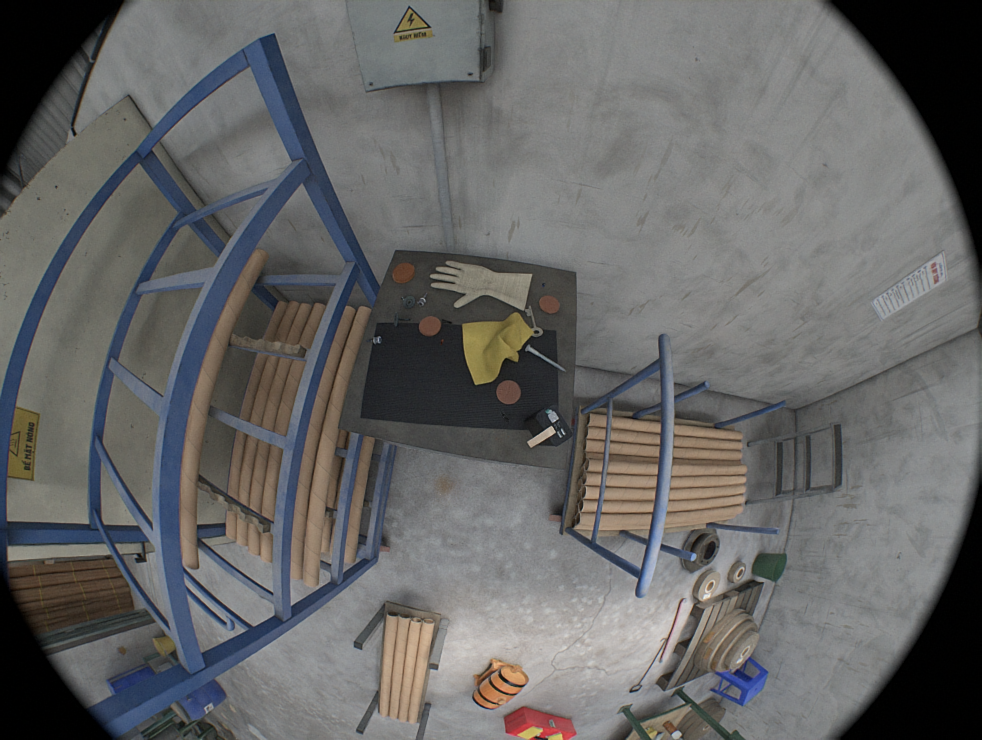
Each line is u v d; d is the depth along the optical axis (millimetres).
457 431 659
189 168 379
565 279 788
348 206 691
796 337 677
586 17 139
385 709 699
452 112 404
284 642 953
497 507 1328
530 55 251
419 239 819
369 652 1011
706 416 1438
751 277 567
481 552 1254
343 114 390
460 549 1259
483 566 1228
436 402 677
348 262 673
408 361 710
